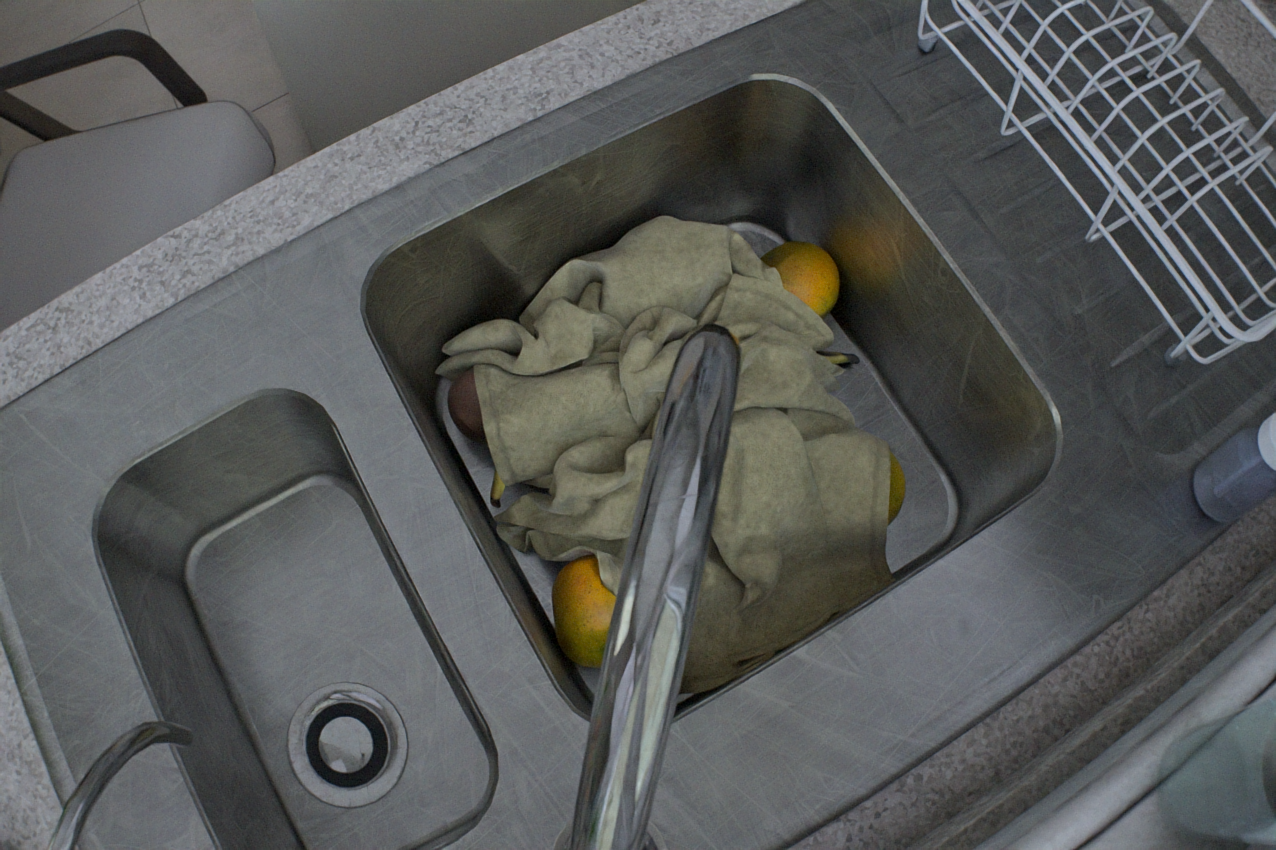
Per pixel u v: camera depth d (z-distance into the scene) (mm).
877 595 621
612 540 814
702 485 306
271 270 701
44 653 604
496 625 614
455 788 704
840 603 788
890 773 578
